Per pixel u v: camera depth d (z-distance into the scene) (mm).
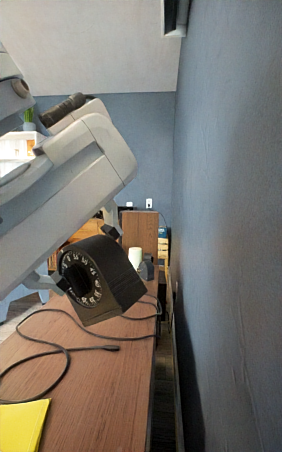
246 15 276
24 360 480
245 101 276
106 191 201
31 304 1955
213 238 436
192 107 850
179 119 1685
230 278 318
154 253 1352
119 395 403
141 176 2733
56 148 163
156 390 1093
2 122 129
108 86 2483
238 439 258
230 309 312
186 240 937
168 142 2648
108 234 230
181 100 1508
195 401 563
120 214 1313
